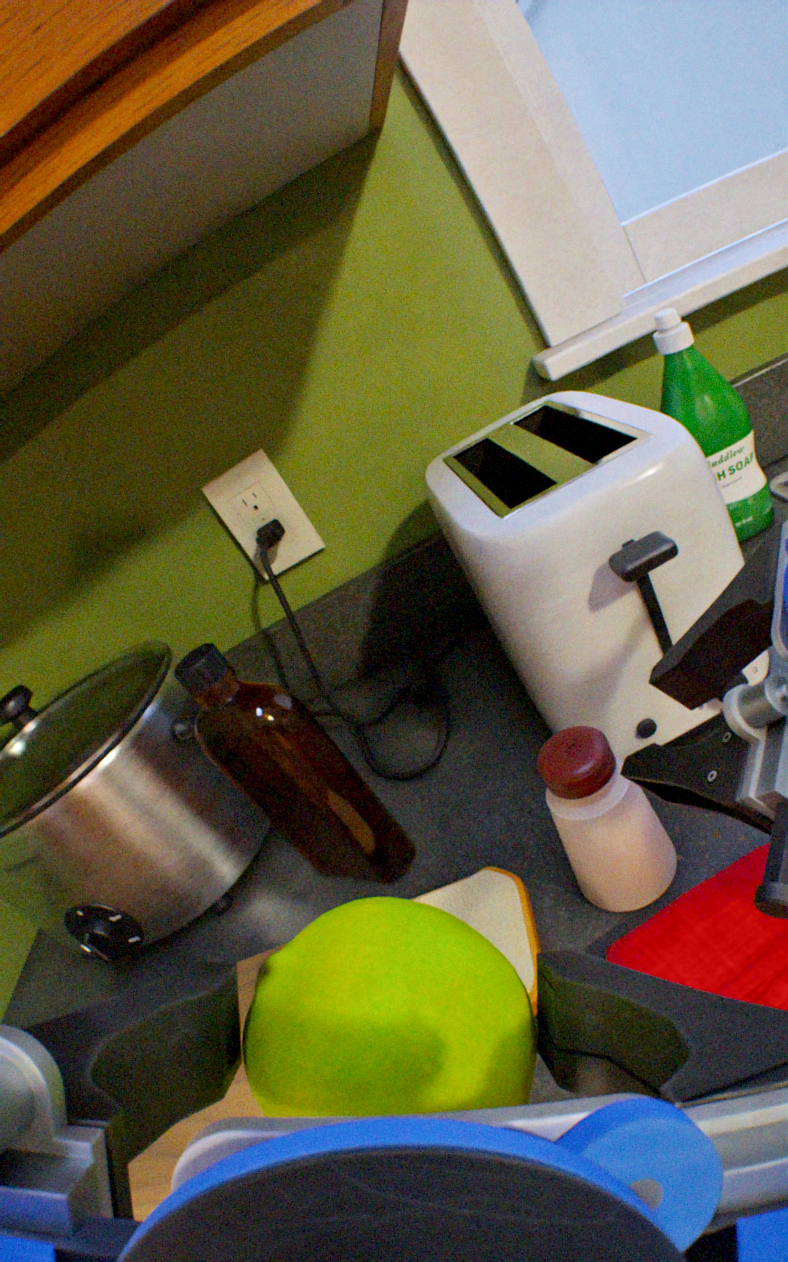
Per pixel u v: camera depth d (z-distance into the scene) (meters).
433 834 0.478
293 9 0.205
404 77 0.435
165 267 0.511
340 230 0.503
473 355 0.567
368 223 0.501
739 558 0.358
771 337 0.554
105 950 0.496
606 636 0.360
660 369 0.574
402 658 0.706
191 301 0.529
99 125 0.225
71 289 0.396
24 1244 0.053
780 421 0.580
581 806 0.314
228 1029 0.131
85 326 0.529
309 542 0.647
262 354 0.559
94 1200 0.062
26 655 0.714
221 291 0.526
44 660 0.719
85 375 0.557
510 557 0.348
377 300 0.538
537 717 0.516
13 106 0.203
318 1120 0.053
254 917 0.508
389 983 0.122
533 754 0.486
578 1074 0.118
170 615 0.697
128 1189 0.071
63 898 0.488
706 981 0.274
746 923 0.284
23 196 0.237
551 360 0.527
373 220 0.500
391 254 0.516
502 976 0.135
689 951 0.288
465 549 0.393
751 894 0.293
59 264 0.334
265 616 0.703
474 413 0.596
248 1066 0.128
